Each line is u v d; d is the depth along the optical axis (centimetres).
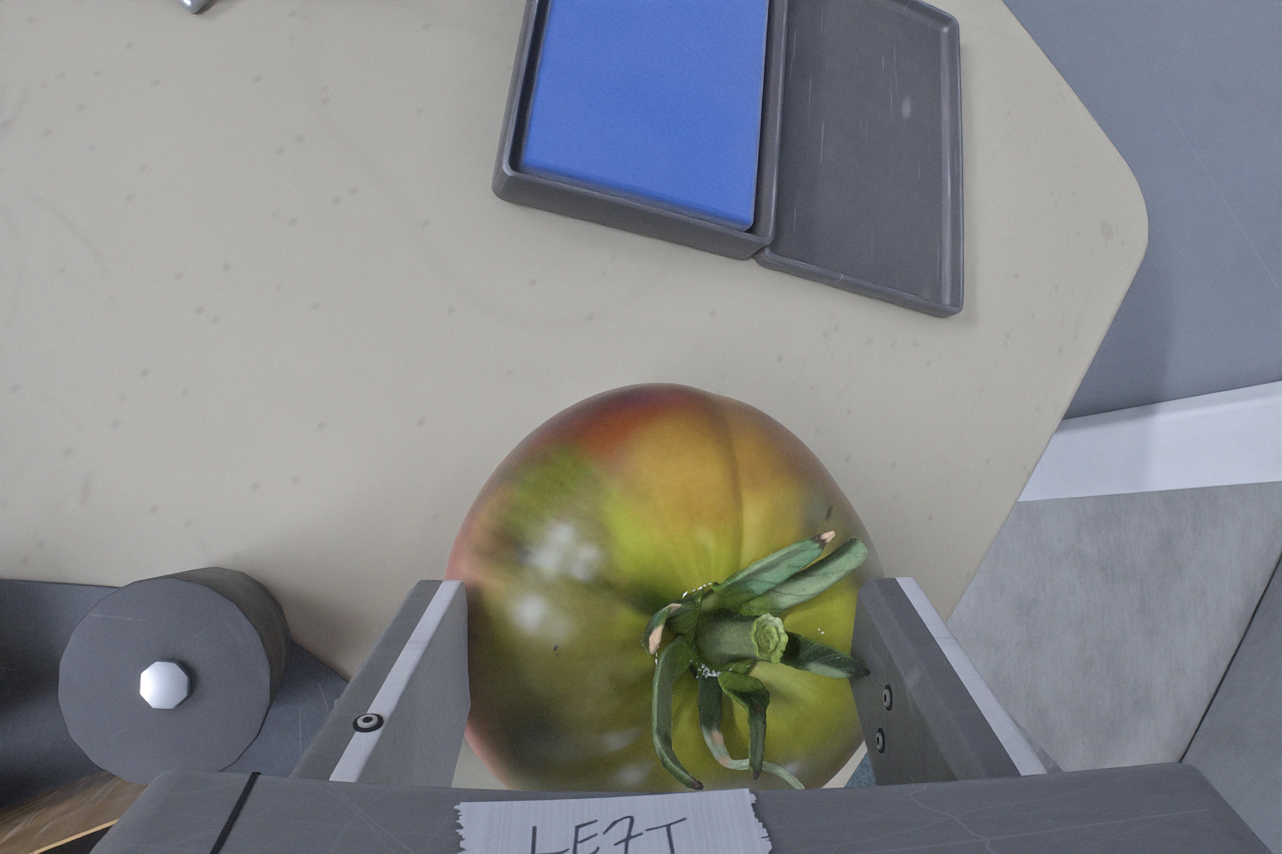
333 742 8.3
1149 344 41.0
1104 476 49.2
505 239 19.5
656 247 21.0
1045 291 26.5
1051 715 126.4
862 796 6.1
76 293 15.6
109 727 10.8
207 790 6.0
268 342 17.1
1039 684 126.0
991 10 27.4
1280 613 146.8
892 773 10.3
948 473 23.8
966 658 9.9
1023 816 5.8
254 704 11.6
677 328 20.9
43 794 13.9
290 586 16.7
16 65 15.5
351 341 17.8
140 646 11.1
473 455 18.6
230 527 16.4
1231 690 141.7
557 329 19.7
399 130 18.7
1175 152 32.2
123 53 16.4
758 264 22.1
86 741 10.6
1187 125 30.9
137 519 15.6
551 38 19.0
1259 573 154.6
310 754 8.0
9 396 14.9
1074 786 6.0
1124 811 5.7
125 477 15.6
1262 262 33.0
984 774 7.7
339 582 17.1
